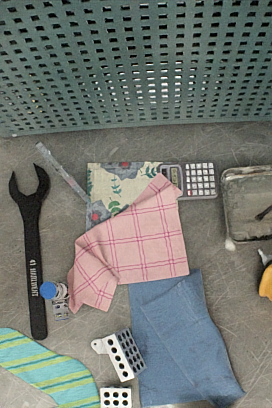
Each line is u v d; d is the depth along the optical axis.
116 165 0.735
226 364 0.625
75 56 0.509
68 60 0.517
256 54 0.513
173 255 0.693
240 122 0.738
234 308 0.669
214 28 0.458
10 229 0.725
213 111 0.695
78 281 0.682
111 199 0.722
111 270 0.681
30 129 0.735
